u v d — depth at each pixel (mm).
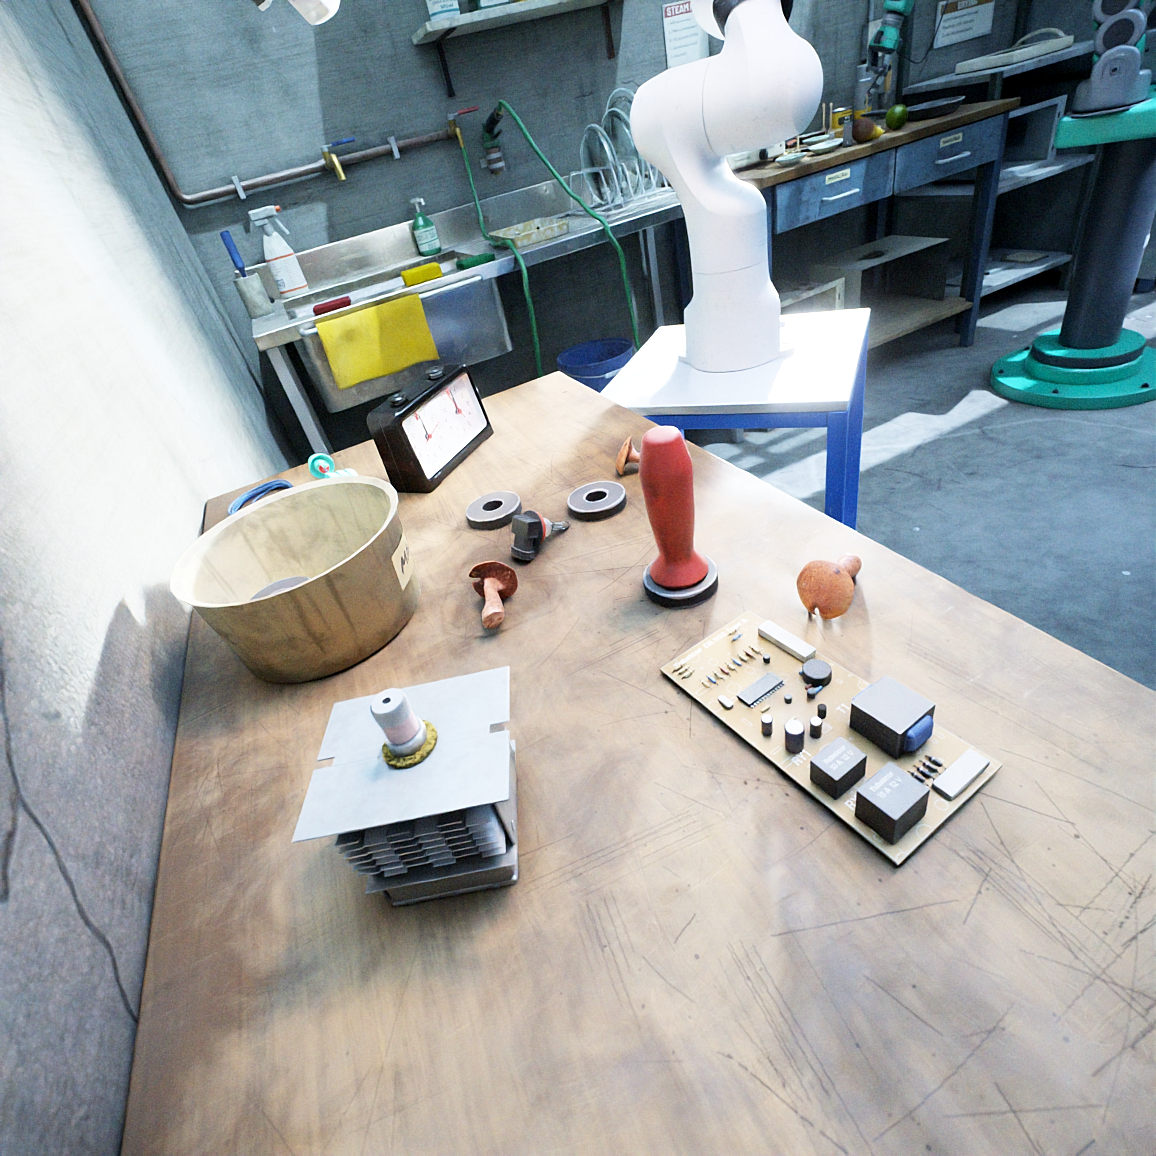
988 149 2282
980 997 237
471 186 2082
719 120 796
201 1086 269
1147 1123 202
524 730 390
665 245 2583
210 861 361
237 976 304
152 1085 273
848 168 2088
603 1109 234
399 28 1925
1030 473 1915
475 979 280
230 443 1165
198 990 303
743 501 546
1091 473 1852
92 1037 272
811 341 1000
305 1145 245
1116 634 1383
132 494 585
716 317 943
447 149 2120
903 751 316
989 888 266
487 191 2227
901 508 1912
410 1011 275
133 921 330
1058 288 3030
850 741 329
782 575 456
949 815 288
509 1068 251
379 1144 240
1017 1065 220
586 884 304
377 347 1690
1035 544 1663
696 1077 236
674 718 373
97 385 619
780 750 334
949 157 2229
